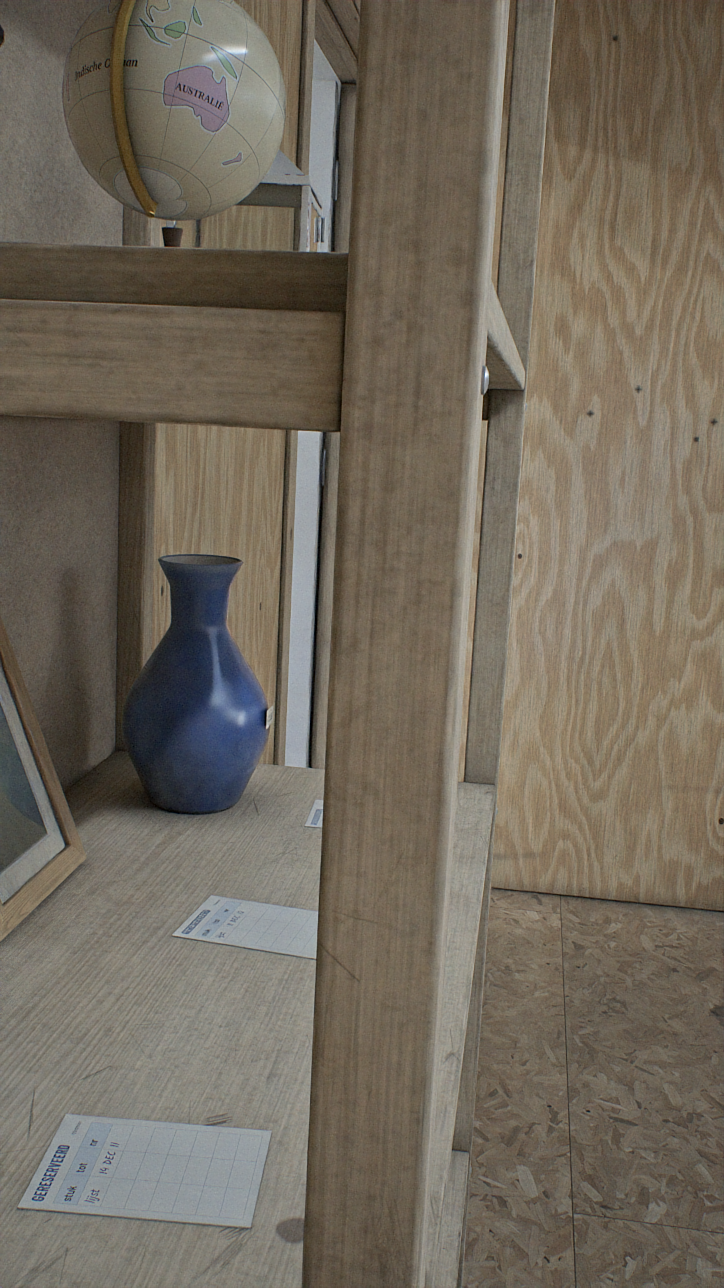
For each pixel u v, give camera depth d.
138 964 0.786
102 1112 0.622
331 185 2.927
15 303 0.320
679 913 3.201
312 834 1.041
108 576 1.203
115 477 1.203
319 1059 0.337
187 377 0.316
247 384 0.314
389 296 0.300
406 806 0.321
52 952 0.797
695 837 3.197
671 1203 2.007
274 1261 0.520
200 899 0.894
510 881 3.292
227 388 0.315
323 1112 0.339
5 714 0.903
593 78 2.928
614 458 3.068
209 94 0.663
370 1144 0.338
